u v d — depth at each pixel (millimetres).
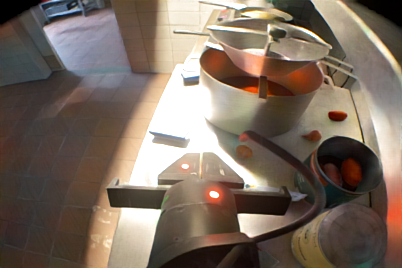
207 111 616
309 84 561
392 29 87
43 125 1731
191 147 634
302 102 490
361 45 93
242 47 481
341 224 423
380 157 555
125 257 554
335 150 546
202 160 272
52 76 1931
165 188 215
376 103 92
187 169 247
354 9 94
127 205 225
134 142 1655
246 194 214
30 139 1692
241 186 221
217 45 499
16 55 1484
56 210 1517
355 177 489
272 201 219
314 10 918
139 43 1493
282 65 387
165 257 132
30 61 1612
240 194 214
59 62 1817
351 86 698
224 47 390
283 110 506
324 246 412
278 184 604
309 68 522
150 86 1823
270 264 525
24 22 1144
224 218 167
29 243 1451
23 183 1578
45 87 1881
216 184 201
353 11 91
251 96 463
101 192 1550
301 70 555
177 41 1461
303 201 591
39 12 2088
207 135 645
